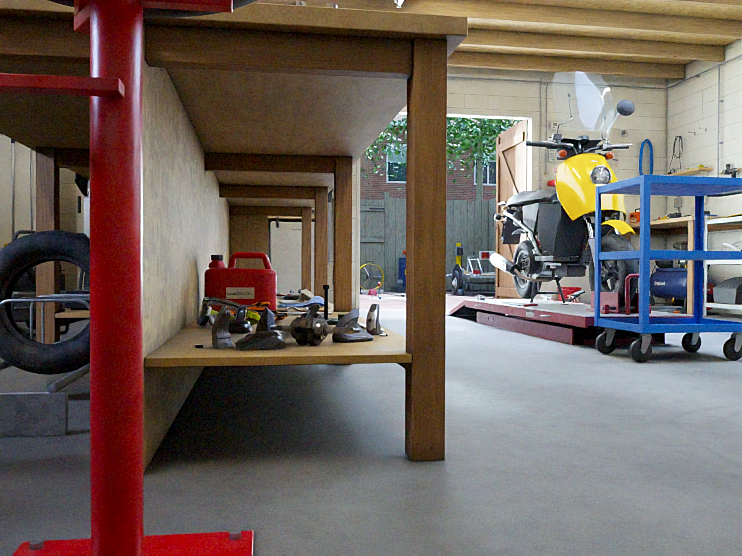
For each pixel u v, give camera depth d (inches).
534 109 279.31
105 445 30.55
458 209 523.02
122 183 30.54
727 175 251.20
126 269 30.71
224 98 72.76
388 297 397.02
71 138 95.00
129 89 30.68
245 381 92.98
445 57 53.89
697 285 131.34
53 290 102.25
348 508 43.32
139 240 31.33
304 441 60.36
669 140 287.15
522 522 40.97
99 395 30.57
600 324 126.02
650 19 221.40
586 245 153.18
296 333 59.86
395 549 36.93
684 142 276.91
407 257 55.76
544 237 170.96
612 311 140.66
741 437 62.19
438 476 50.19
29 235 78.05
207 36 51.45
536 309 156.47
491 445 59.23
